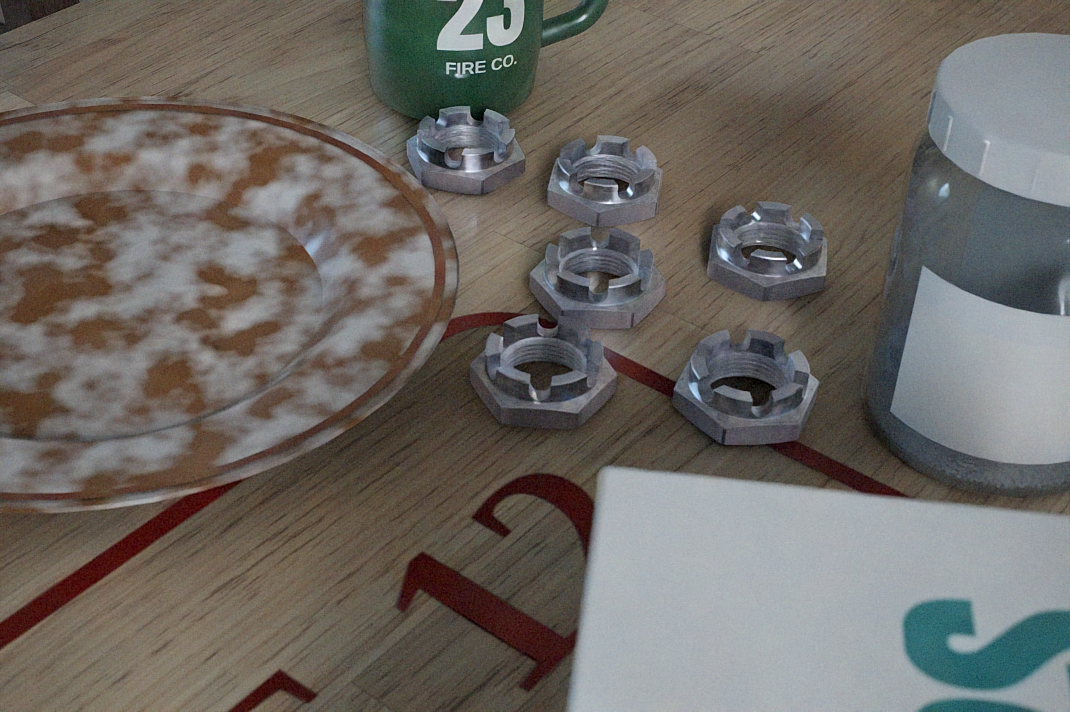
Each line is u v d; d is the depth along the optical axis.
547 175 0.692
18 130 0.669
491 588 0.496
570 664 0.473
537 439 0.553
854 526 0.290
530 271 0.634
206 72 0.754
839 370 0.590
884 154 0.717
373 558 0.505
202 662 0.468
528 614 0.488
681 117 0.737
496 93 0.715
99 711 0.453
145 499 0.491
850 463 0.549
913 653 0.266
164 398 0.555
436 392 0.572
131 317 0.592
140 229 0.638
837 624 0.271
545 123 0.728
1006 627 0.272
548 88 0.754
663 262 0.642
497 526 0.518
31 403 0.551
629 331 0.605
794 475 0.543
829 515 0.292
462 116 0.698
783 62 0.784
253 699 0.458
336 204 0.637
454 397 0.570
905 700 0.258
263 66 0.761
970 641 0.269
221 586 0.493
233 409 0.535
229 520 0.516
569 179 0.659
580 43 0.792
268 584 0.494
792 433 0.553
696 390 0.558
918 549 0.286
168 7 0.807
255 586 0.493
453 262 0.602
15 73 0.746
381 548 0.508
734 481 0.299
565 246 0.624
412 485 0.532
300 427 0.525
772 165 0.706
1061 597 0.278
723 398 0.548
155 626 0.479
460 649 0.476
